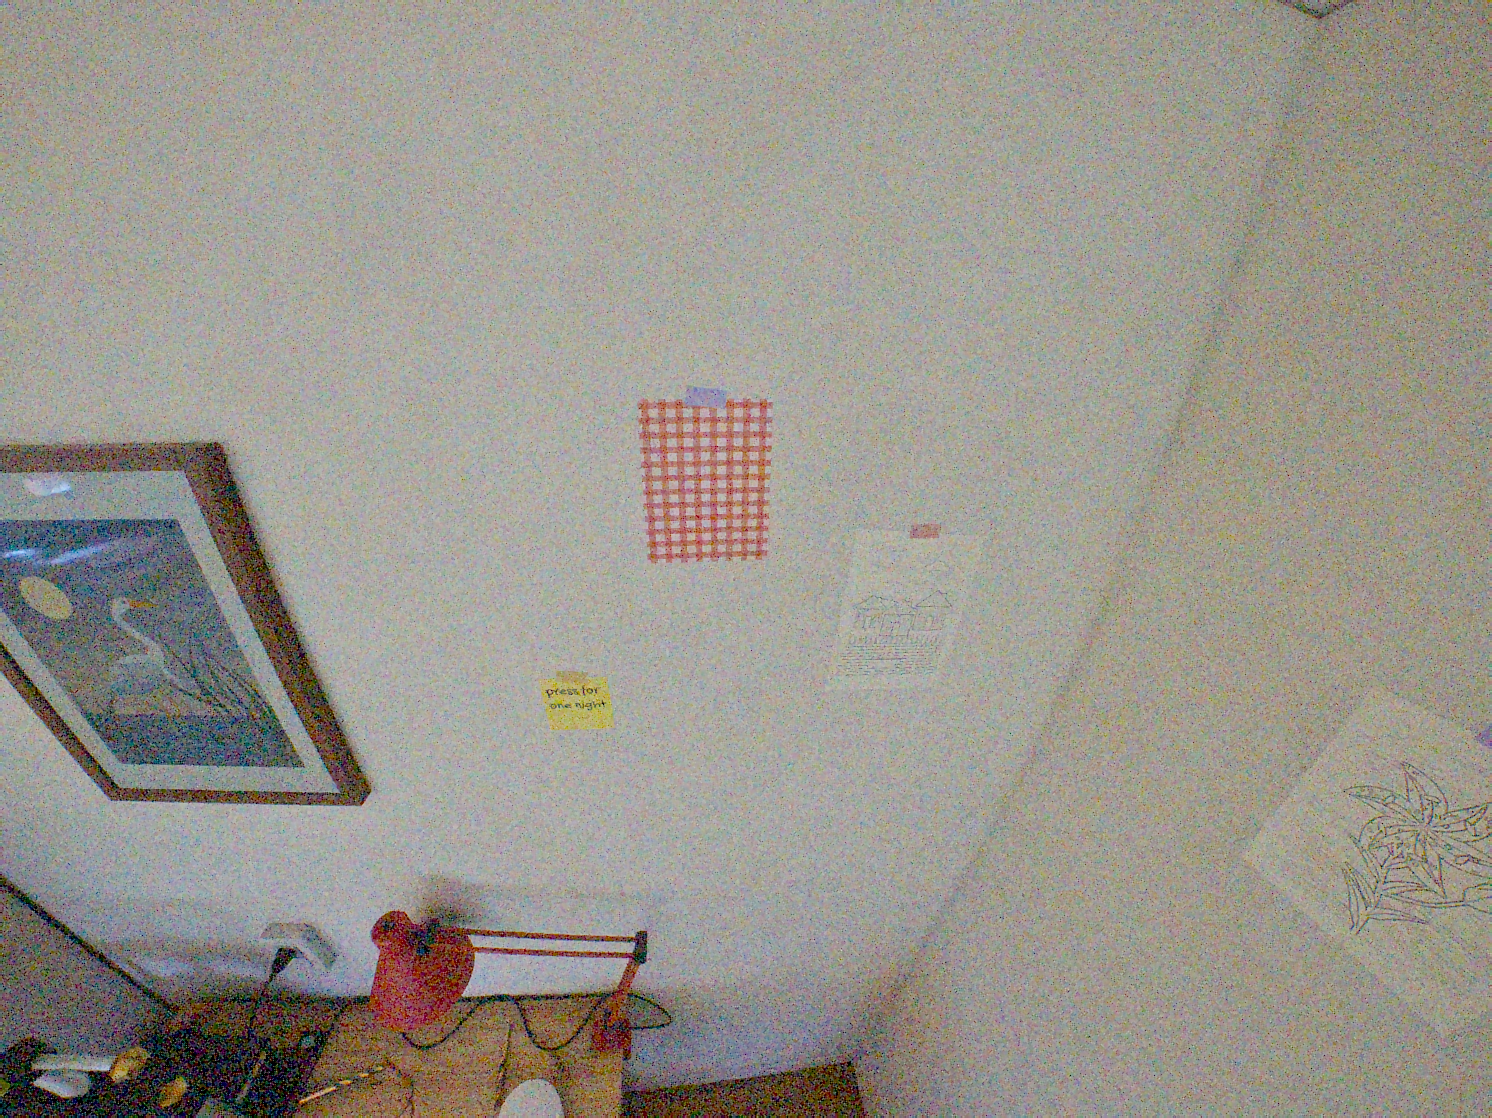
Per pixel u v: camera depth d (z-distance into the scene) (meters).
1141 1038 0.442
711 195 0.313
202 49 0.233
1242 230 0.357
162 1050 0.593
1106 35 0.285
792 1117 1.148
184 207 0.267
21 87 0.223
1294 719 0.335
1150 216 0.346
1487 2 0.209
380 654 0.449
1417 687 0.263
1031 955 0.620
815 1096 1.193
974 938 0.757
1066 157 0.321
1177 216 0.348
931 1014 0.875
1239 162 0.331
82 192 0.253
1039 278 0.362
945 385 0.397
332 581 0.407
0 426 0.305
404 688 0.471
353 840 0.572
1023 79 0.295
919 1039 0.914
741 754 0.571
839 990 0.987
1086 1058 0.508
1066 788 0.582
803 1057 1.215
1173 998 0.414
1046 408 0.416
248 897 0.611
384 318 0.319
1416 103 0.245
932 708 0.578
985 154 0.316
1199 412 0.413
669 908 0.723
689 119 0.289
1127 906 0.477
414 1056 0.715
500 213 0.301
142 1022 0.694
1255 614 0.368
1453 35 0.225
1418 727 0.262
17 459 0.298
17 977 0.538
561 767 0.548
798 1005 1.001
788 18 0.268
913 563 0.476
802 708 0.548
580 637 0.468
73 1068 0.412
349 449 0.358
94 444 0.319
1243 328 0.367
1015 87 0.297
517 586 0.435
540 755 0.535
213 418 0.330
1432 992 0.242
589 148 0.290
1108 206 0.340
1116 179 0.331
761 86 0.284
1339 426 0.305
